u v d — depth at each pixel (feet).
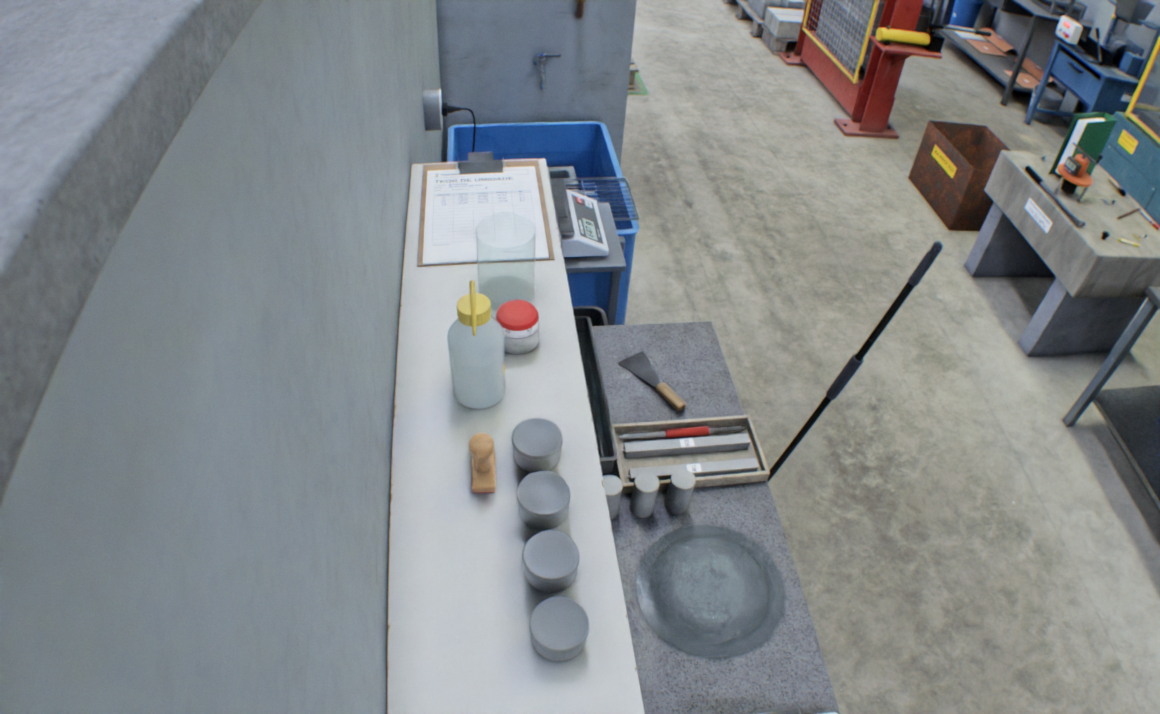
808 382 9.954
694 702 4.145
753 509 5.103
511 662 2.521
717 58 17.463
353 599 2.051
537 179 4.598
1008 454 9.218
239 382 1.215
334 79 2.122
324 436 1.864
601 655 2.556
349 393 2.255
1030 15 16.697
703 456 5.371
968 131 13.252
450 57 8.779
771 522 5.033
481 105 9.349
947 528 8.392
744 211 12.709
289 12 1.554
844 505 8.590
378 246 3.061
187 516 0.945
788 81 16.815
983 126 13.179
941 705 6.867
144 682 0.749
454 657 2.521
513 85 9.190
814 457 9.073
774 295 11.177
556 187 6.559
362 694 2.015
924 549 8.185
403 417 3.256
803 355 10.311
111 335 0.757
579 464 3.130
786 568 4.787
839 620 7.556
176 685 0.834
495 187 4.503
